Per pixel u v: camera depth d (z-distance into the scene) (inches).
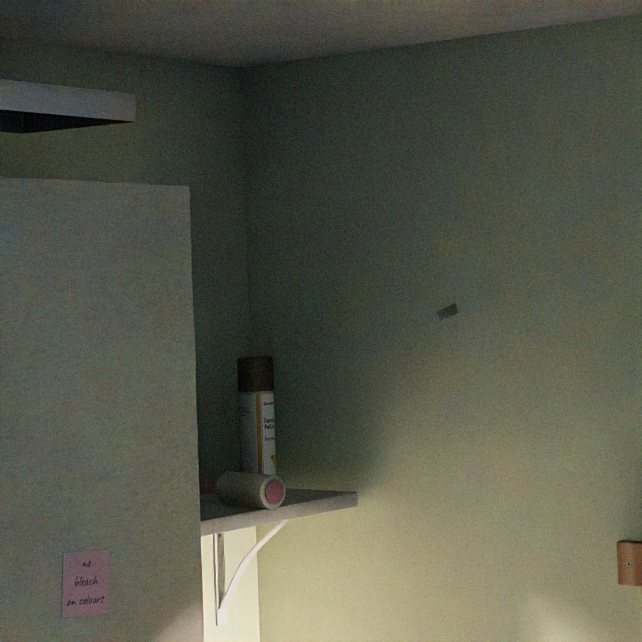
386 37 100.59
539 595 99.90
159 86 105.90
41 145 98.21
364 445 106.97
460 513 102.94
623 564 95.83
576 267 97.74
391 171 105.07
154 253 86.86
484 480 101.86
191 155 108.07
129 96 89.61
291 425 110.34
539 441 99.55
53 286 81.45
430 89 103.19
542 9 92.21
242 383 106.09
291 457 110.42
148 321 86.45
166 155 106.29
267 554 111.87
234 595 110.64
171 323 87.76
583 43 97.00
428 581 104.47
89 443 83.13
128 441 85.22
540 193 98.97
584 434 97.80
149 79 105.21
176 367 88.00
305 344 109.44
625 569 95.77
